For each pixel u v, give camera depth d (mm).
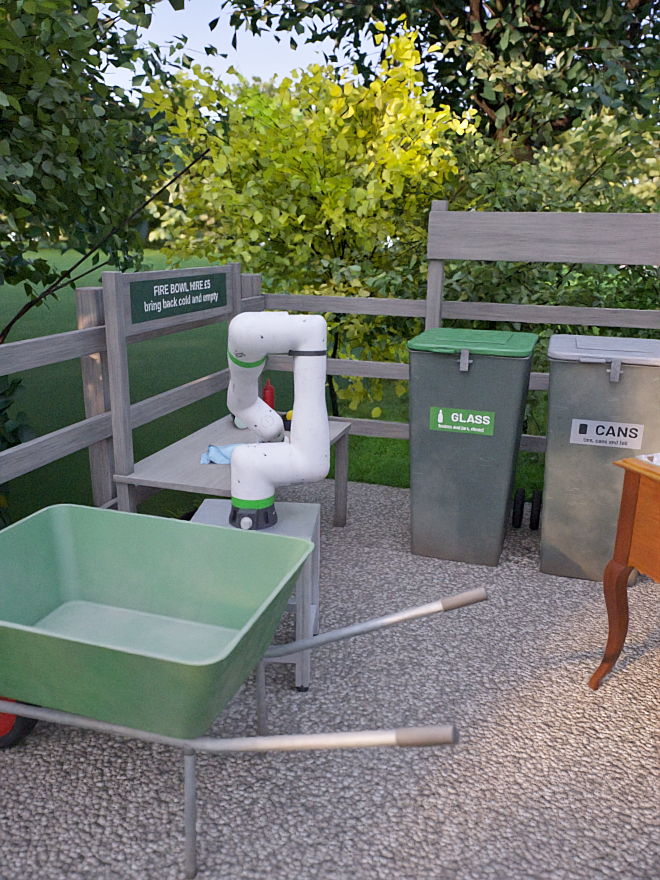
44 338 2344
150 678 1401
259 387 4207
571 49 5437
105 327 2503
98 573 2038
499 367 2866
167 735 1506
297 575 1794
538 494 3471
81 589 2050
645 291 4822
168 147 3524
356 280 4454
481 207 4744
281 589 1656
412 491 3157
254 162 4996
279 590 1603
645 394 2735
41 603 1956
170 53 6096
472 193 4440
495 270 3829
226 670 1440
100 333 2628
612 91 5206
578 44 5362
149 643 1848
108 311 2482
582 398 2809
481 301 4249
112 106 6294
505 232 3342
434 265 3497
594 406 2805
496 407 2919
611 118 47878
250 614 1904
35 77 2563
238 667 1552
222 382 3652
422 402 3015
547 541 3033
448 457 3052
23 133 2565
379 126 4804
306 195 4726
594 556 2992
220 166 4645
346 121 4787
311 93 4894
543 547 3051
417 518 3186
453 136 4119
